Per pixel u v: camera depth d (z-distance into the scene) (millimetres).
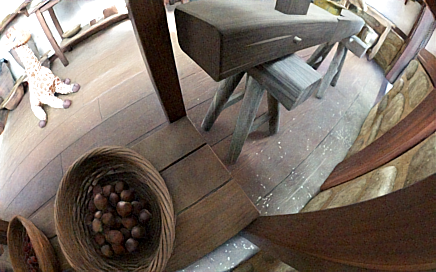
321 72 914
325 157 615
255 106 399
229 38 170
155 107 723
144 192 325
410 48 572
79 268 157
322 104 765
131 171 325
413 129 173
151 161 370
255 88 361
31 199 441
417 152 132
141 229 255
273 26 190
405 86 353
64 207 225
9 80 584
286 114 719
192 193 337
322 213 119
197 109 719
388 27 703
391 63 965
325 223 99
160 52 248
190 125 420
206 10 185
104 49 1051
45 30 584
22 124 681
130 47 1020
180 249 278
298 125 691
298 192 546
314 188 551
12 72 668
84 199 284
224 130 669
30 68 430
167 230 214
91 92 790
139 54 958
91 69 914
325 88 721
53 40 715
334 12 289
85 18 1072
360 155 415
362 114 754
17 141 603
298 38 237
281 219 200
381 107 533
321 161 606
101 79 844
